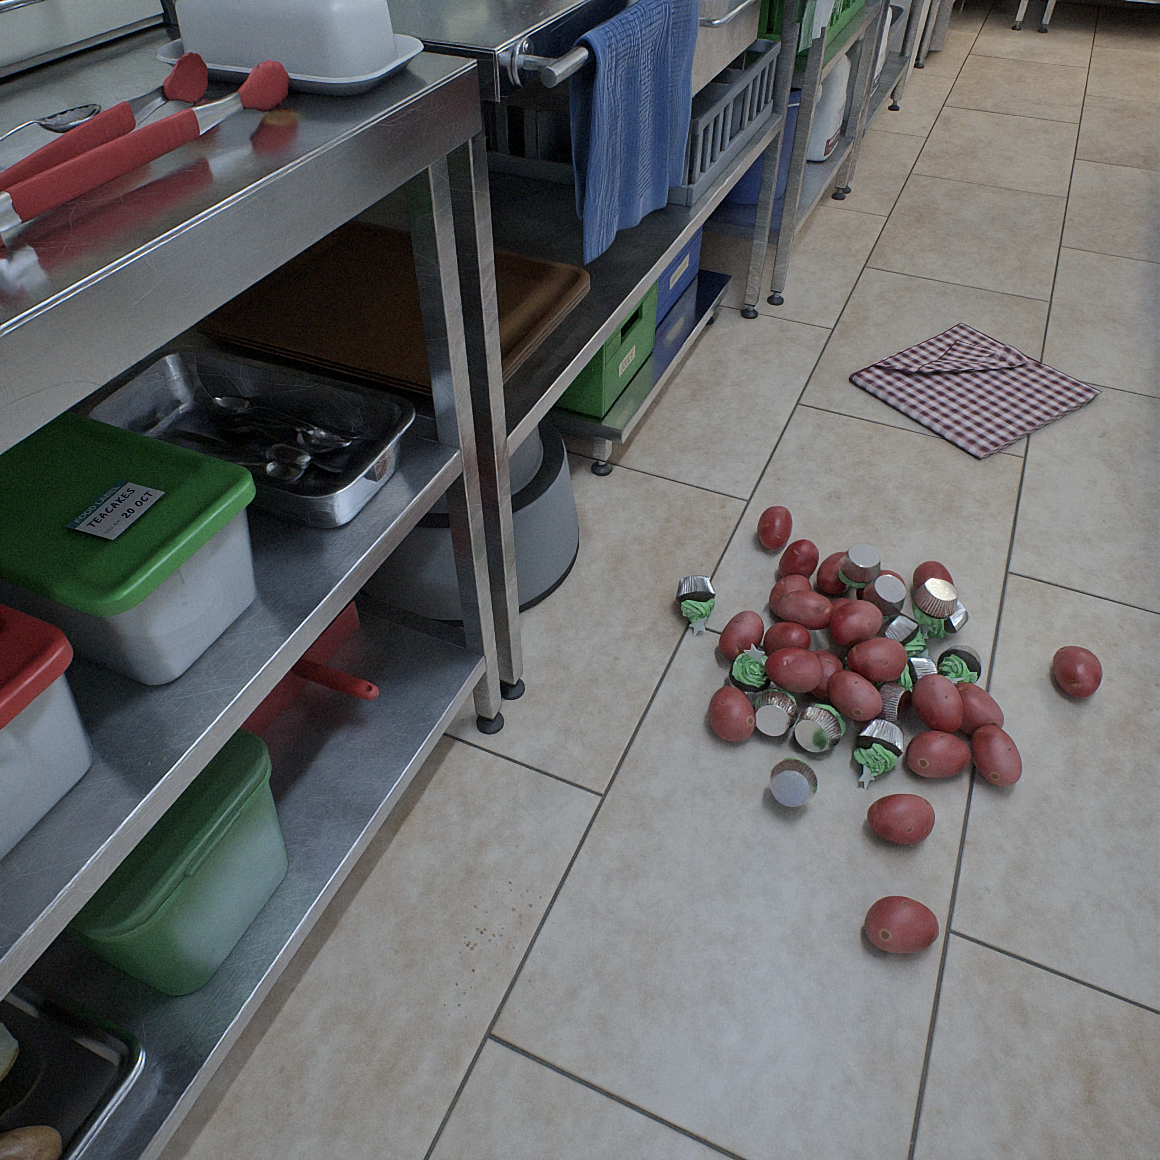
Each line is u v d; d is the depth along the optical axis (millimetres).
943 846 1220
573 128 860
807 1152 966
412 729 1135
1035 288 2335
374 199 657
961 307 2265
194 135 579
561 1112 993
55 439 777
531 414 1129
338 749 1114
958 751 1261
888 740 1266
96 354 478
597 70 807
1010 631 1495
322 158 594
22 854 641
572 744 1335
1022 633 1492
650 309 1788
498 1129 981
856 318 2225
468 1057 1032
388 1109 995
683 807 1261
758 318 2225
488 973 1099
